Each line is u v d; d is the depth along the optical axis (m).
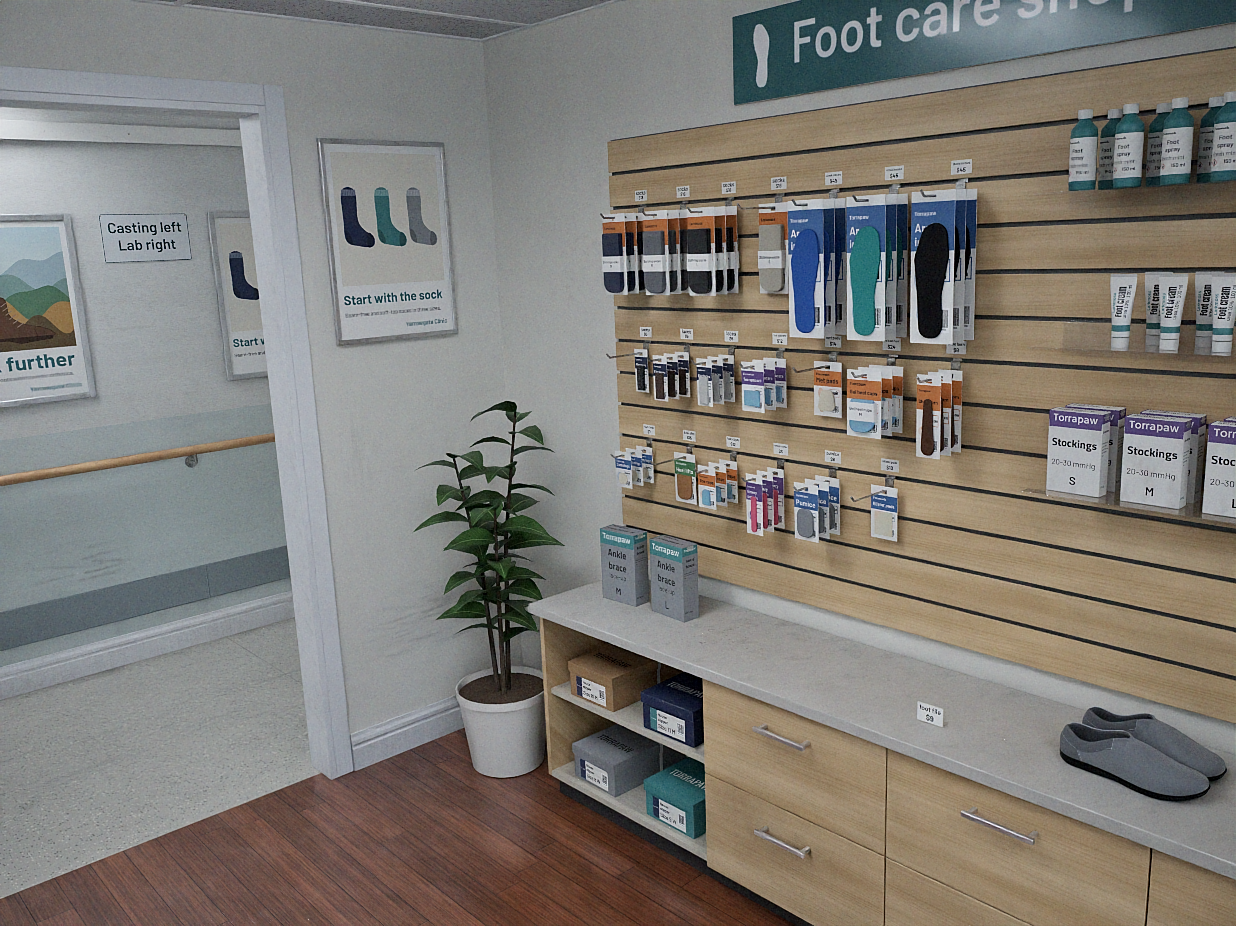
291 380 3.197
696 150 2.867
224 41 2.945
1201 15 1.915
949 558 2.498
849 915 2.423
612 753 3.142
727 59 2.759
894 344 2.507
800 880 2.522
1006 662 2.455
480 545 3.321
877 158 2.456
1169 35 1.972
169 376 4.534
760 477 2.747
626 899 2.777
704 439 3.035
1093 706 2.314
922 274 2.289
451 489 3.330
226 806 3.334
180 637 4.699
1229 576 2.039
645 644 2.789
